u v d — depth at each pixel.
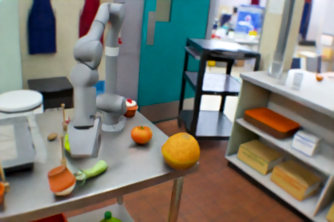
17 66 1.904
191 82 2.577
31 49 2.246
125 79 3.000
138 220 1.735
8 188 0.635
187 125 2.775
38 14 2.160
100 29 0.763
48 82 2.262
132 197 1.945
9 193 0.635
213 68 6.264
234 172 2.387
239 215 1.866
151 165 0.849
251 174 2.182
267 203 2.010
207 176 2.295
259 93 2.342
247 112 2.253
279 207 1.970
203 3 2.935
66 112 1.144
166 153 0.804
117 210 1.478
